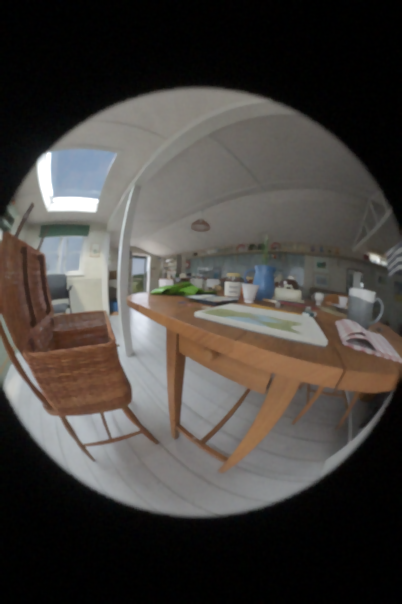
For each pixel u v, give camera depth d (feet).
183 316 0.756
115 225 6.182
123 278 3.573
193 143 1.515
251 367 0.661
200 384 3.049
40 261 0.716
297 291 1.698
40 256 0.699
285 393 0.494
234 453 0.654
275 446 1.037
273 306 1.271
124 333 3.804
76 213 4.119
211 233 9.824
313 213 4.044
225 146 1.633
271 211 5.509
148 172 2.457
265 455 0.910
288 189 3.553
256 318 0.660
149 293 1.990
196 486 0.462
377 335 0.231
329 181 1.560
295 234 6.428
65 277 3.675
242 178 3.366
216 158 2.212
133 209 3.261
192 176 3.207
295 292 1.715
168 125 0.988
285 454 0.767
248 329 0.553
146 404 2.169
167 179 3.152
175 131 1.259
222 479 0.587
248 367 0.674
